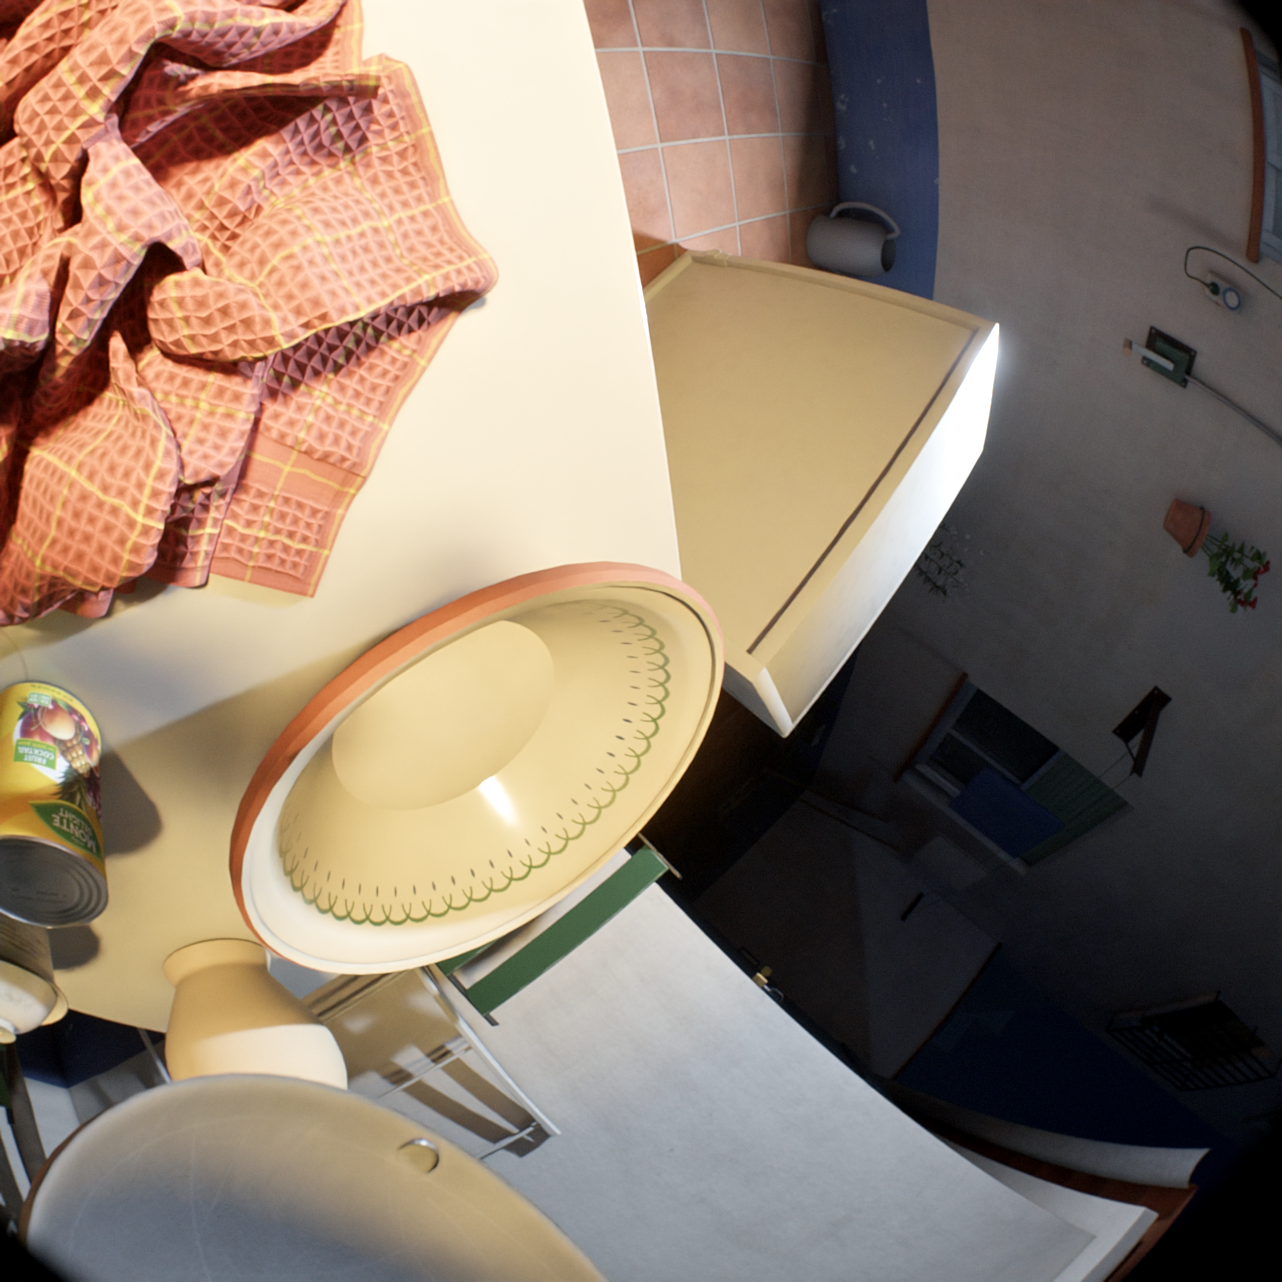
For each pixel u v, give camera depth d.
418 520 0.290
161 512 0.149
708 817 3.874
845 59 0.950
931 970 2.877
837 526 0.689
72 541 0.132
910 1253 0.305
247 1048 0.244
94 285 0.095
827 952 3.231
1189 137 0.315
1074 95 0.523
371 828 0.355
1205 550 0.817
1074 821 1.887
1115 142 0.524
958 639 2.057
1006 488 1.498
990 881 2.624
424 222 0.198
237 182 0.132
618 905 0.797
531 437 0.310
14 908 0.107
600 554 0.403
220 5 0.060
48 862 0.120
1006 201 0.921
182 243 0.116
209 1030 0.241
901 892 3.375
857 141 1.150
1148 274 0.685
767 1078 0.712
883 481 0.665
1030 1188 0.424
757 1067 0.733
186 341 0.142
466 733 0.392
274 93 0.107
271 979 0.340
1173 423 0.837
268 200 0.152
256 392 0.181
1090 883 1.799
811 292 0.917
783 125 1.067
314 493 0.238
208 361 0.162
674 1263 0.433
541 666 0.408
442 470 0.284
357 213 0.171
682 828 3.575
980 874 2.196
